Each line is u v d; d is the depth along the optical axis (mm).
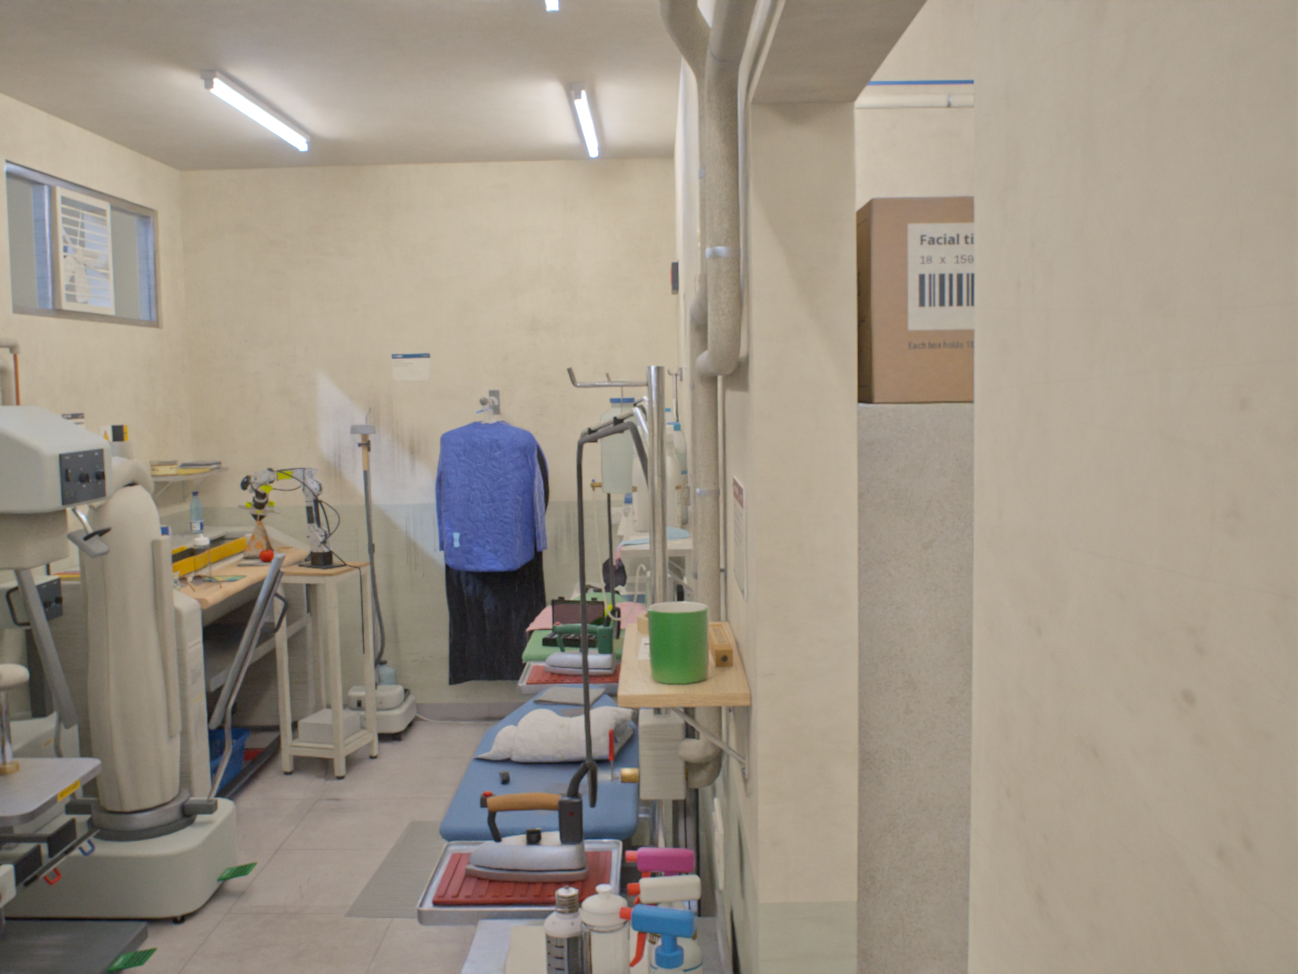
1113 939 307
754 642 1497
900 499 1524
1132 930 294
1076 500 332
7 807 2952
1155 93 272
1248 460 233
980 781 437
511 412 6575
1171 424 268
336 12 3787
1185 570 262
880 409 1514
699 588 2089
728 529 2018
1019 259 379
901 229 1542
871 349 1559
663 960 1590
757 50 1295
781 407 1436
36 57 4173
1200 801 256
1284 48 215
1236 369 237
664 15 1435
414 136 5741
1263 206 224
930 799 1559
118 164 5715
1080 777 331
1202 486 253
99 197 5557
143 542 4252
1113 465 304
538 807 2309
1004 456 401
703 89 1522
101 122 5234
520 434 6233
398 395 6572
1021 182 375
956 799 1559
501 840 2320
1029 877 379
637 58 4427
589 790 2604
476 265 6506
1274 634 224
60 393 5127
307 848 4885
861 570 1533
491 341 6542
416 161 6390
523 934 2064
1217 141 242
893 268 1546
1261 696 229
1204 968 254
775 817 1481
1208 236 248
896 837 1564
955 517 1526
